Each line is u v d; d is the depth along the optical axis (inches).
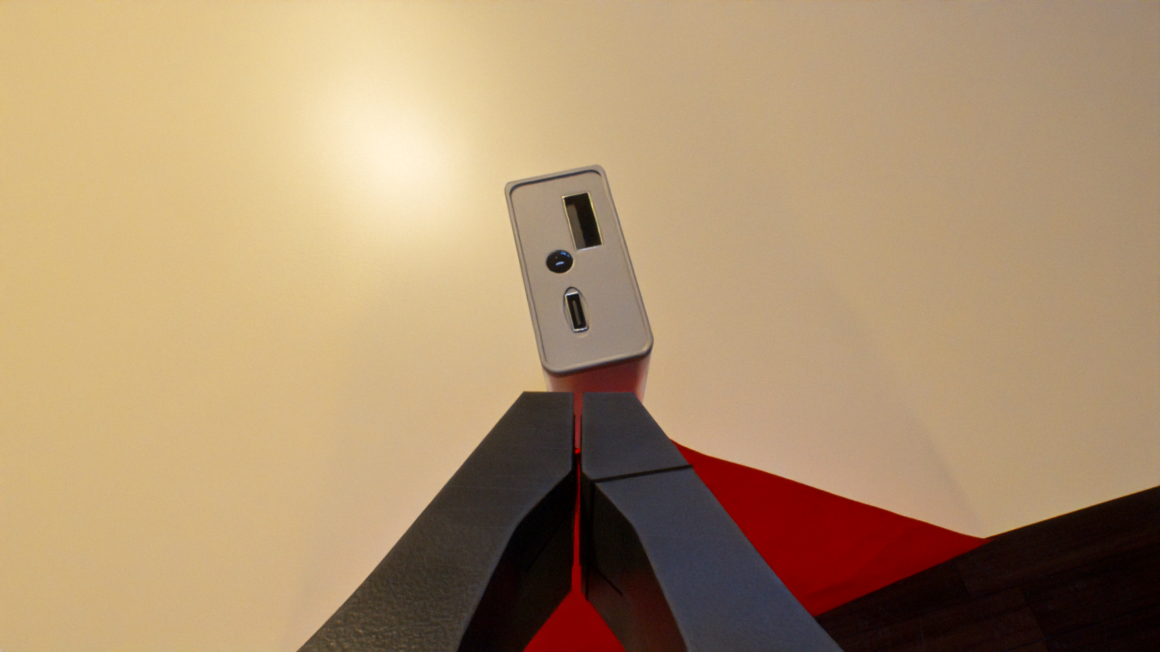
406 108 11.30
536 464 3.91
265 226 10.40
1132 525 35.96
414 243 10.22
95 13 12.36
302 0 12.40
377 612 3.02
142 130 11.23
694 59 11.60
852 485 8.60
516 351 9.46
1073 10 11.85
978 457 8.71
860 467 8.69
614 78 11.47
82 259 10.23
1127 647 33.63
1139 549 35.47
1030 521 8.38
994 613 34.36
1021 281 9.73
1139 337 9.34
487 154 10.88
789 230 10.16
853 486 8.59
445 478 8.75
